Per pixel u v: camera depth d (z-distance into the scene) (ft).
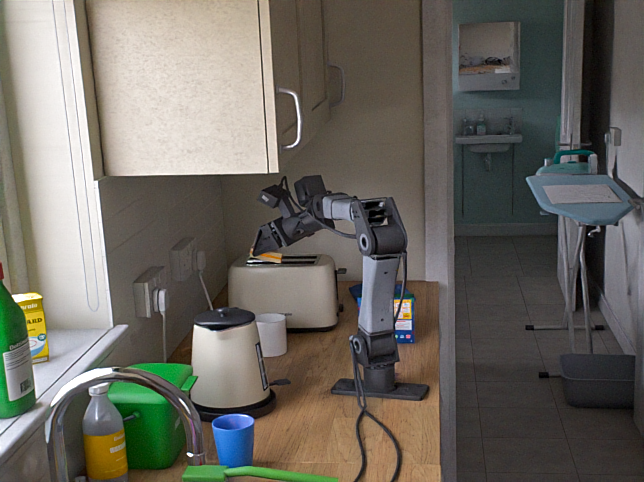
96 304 6.550
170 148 6.413
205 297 9.175
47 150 6.295
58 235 6.445
